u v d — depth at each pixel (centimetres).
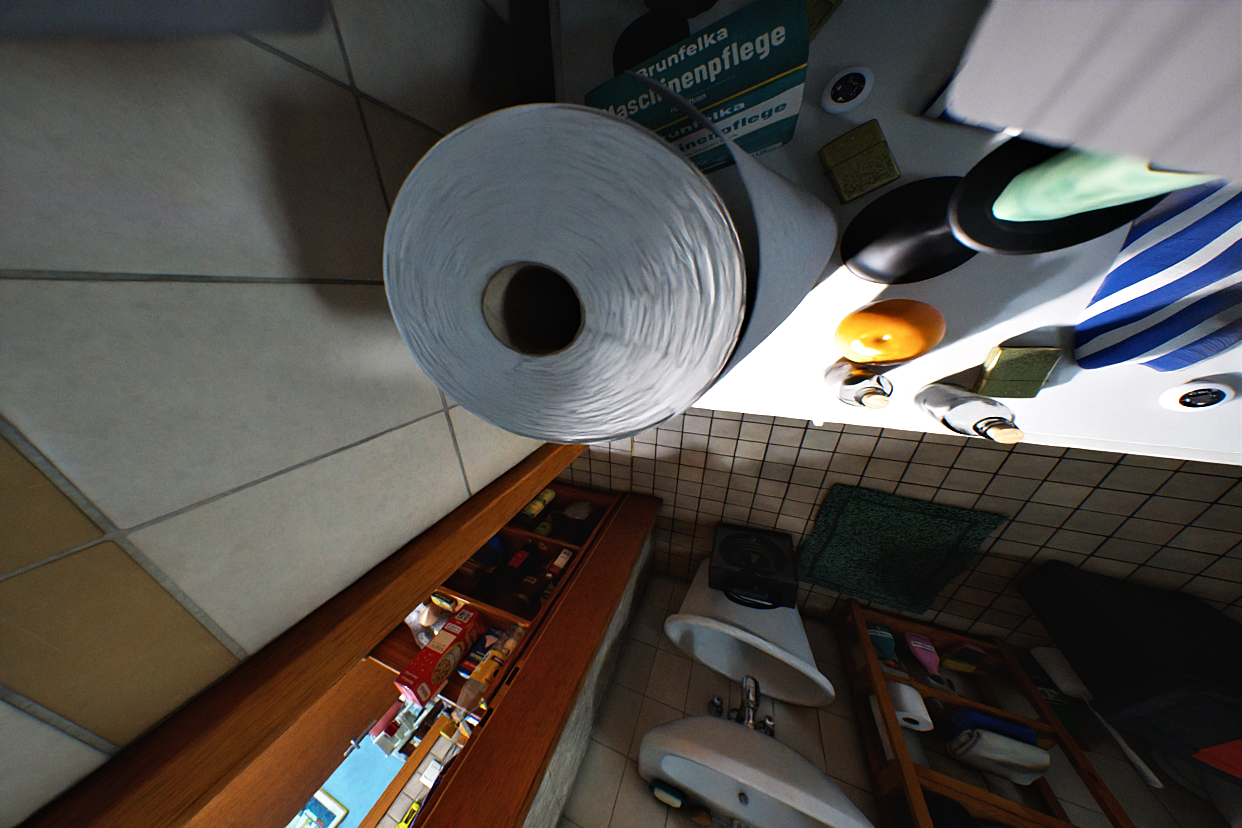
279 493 21.9
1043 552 108.9
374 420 26.9
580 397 13.0
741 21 18.0
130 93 14.5
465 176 10.7
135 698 17.7
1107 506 97.1
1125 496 94.5
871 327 25.9
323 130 20.8
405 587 29.0
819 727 119.7
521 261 11.2
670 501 158.0
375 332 25.8
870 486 119.9
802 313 32.3
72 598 15.3
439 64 26.8
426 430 31.7
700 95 19.9
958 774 107.5
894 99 24.1
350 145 22.2
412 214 12.0
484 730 75.2
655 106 20.9
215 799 162.2
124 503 16.2
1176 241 21.9
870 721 121.1
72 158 13.5
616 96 21.4
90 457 15.1
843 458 118.9
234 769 19.8
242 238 18.3
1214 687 70.7
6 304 12.8
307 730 197.5
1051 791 101.3
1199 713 71.2
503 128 9.6
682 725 95.9
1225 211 20.7
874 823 97.9
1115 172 8.7
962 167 24.4
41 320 13.5
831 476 123.5
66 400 14.3
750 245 31.3
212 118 16.7
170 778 17.2
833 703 126.5
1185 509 91.0
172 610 18.3
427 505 33.4
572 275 10.8
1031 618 120.2
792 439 122.6
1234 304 22.2
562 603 105.9
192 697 19.7
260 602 22.0
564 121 9.0
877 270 28.1
